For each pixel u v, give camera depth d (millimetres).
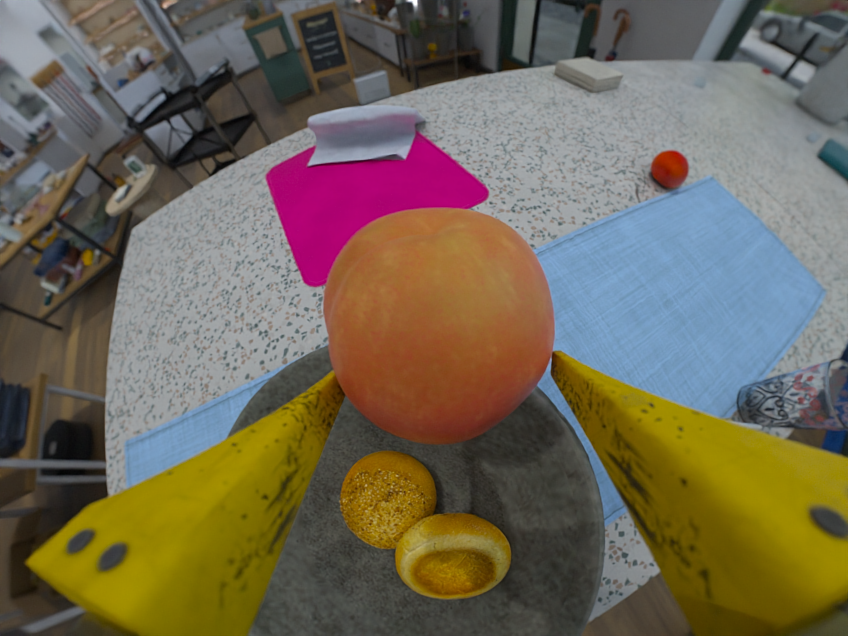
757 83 529
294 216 349
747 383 207
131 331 310
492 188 337
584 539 134
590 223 304
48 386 857
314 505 194
